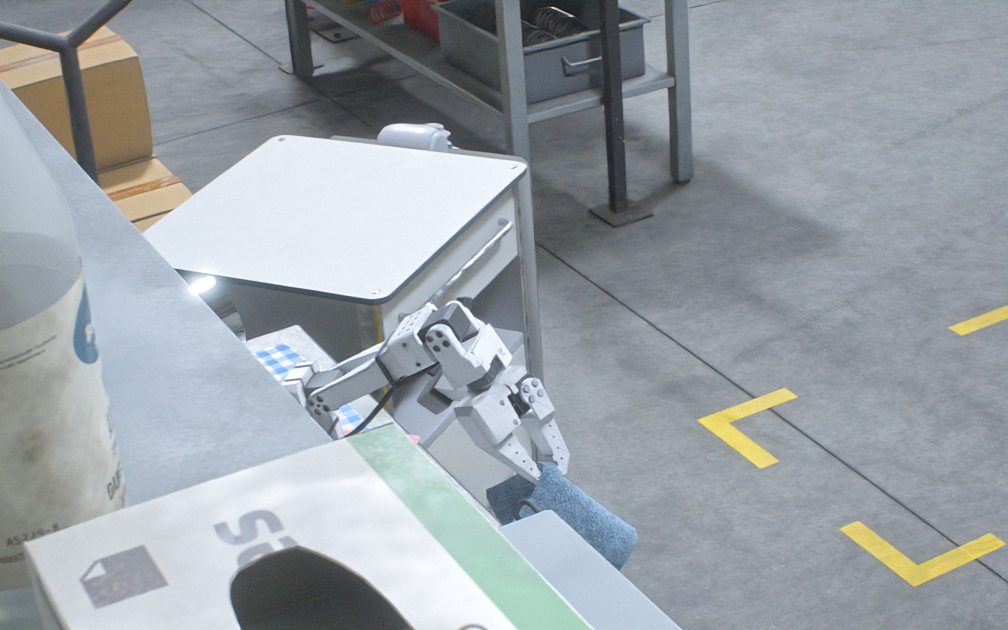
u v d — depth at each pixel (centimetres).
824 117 503.5
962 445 354.6
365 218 253.2
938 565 321.3
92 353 62.2
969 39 553.7
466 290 258.1
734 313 407.6
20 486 60.7
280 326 242.8
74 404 61.2
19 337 58.5
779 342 394.9
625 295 418.4
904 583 317.6
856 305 407.2
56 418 60.6
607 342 399.9
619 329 404.6
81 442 62.0
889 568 321.8
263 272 240.8
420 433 255.3
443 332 149.0
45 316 59.1
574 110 442.9
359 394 154.5
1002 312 400.1
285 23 605.9
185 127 529.5
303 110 533.6
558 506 154.9
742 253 433.1
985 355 384.3
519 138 438.4
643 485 350.5
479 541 50.3
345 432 199.0
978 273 417.0
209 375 80.1
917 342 391.0
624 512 343.1
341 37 585.3
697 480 350.7
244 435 75.5
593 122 509.8
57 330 59.7
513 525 100.6
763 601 316.4
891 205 451.4
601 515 156.8
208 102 546.0
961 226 438.9
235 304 244.4
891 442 357.4
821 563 324.7
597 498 347.8
